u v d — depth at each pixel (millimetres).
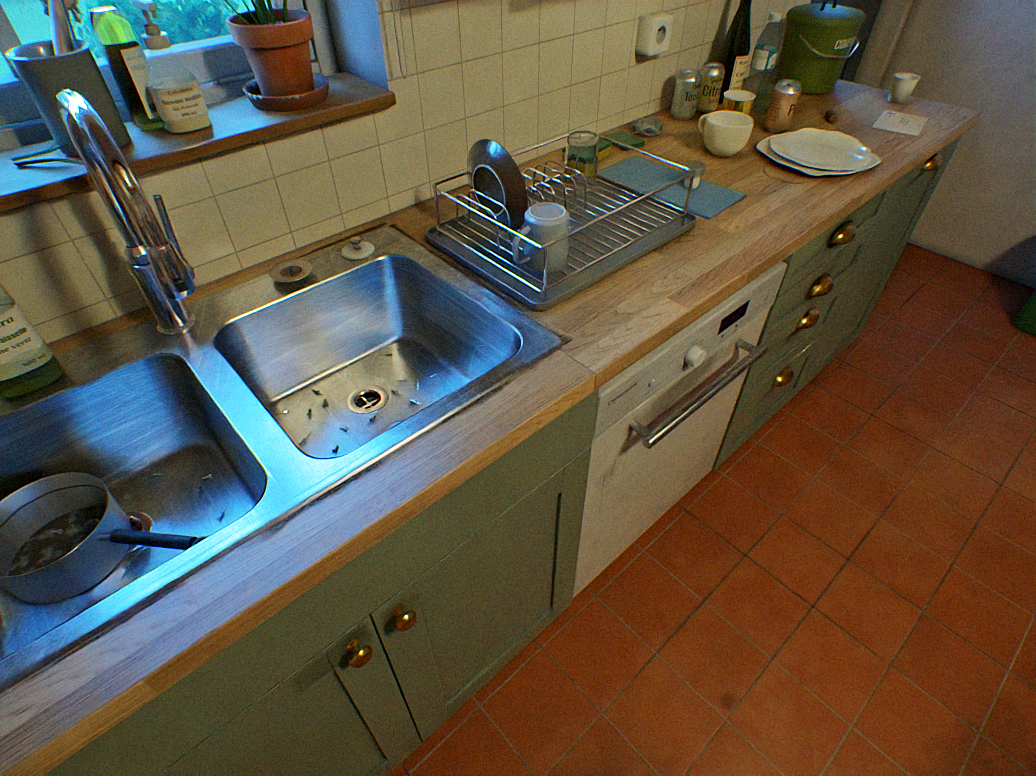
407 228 1151
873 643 1449
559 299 954
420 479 702
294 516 665
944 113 1601
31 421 806
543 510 1033
